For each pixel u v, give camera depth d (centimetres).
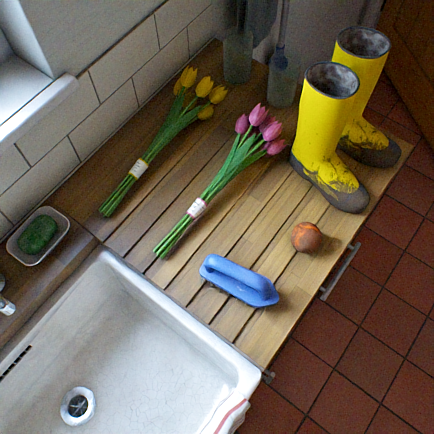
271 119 96.0
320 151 85.8
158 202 94.4
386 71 228.3
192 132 102.7
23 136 80.5
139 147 101.0
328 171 89.3
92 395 101.6
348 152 97.8
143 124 104.0
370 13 222.2
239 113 105.1
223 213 93.0
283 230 91.5
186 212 89.6
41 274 87.4
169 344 106.8
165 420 99.2
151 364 104.7
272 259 88.2
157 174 97.6
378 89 225.9
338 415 157.6
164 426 98.7
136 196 95.2
